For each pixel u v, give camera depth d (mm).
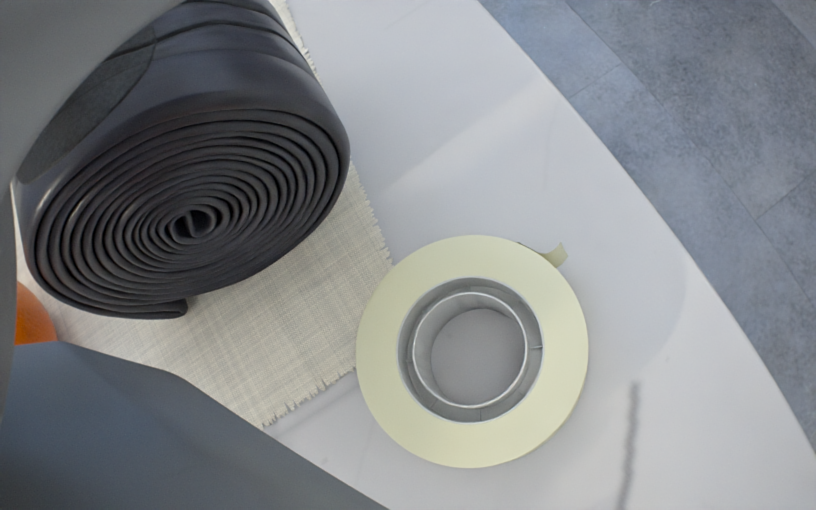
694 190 896
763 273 838
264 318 200
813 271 815
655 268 174
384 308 170
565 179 187
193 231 170
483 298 168
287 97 142
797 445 149
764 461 152
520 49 202
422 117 205
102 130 127
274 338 198
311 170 170
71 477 81
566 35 1013
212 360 202
